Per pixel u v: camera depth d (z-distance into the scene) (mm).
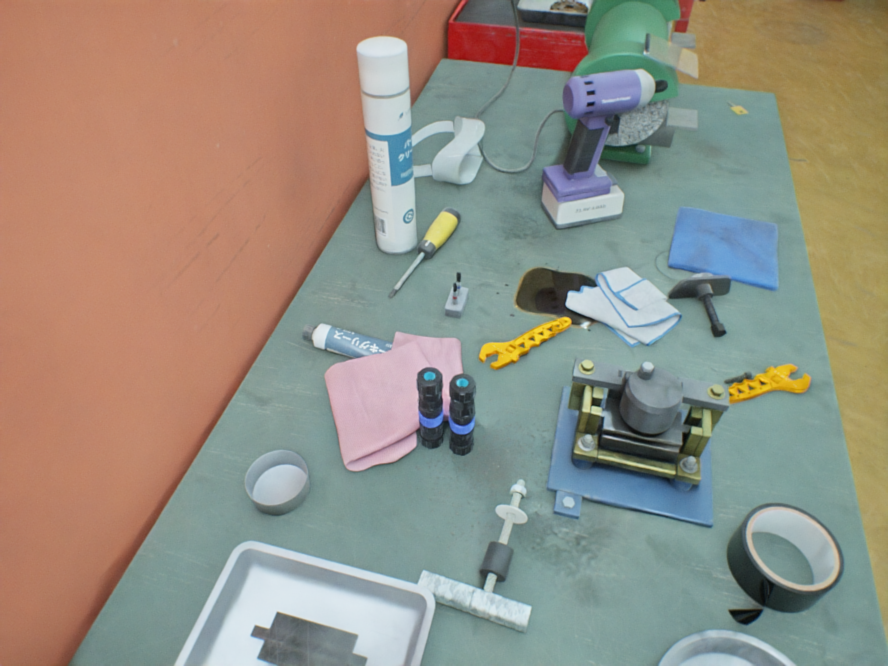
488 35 1497
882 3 3836
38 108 470
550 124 1280
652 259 987
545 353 855
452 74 1441
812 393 804
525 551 664
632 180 1138
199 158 673
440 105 1340
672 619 616
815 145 2721
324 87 938
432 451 750
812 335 873
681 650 566
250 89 745
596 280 932
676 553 661
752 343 864
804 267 971
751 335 874
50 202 496
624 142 1068
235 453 751
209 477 729
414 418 739
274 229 866
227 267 767
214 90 677
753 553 612
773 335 874
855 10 3764
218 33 665
